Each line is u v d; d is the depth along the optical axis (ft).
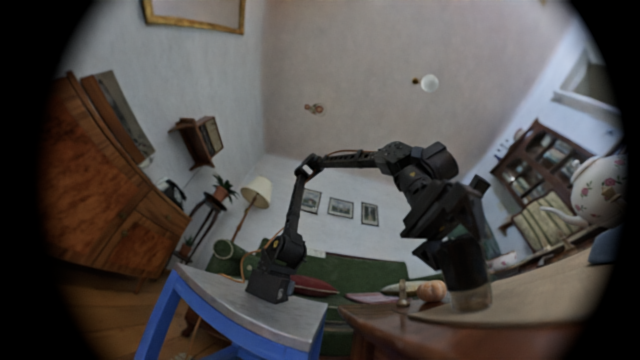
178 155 2.072
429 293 0.428
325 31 3.044
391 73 3.892
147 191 0.834
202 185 3.218
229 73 2.778
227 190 3.563
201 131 2.291
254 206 5.227
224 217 4.407
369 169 7.730
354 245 5.019
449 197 0.316
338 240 5.063
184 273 0.359
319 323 0.461
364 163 1.122
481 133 4.204
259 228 4.615
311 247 4.633
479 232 0.214
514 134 2.543
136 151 0.641
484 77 2.426
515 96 2.040
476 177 0.475
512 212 2.698
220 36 1.662
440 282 0.449
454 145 5.293
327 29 2.978
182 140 2.094
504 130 3.365
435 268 0.330
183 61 1.204
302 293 1.819
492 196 4.082
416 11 1.811
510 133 3.036
